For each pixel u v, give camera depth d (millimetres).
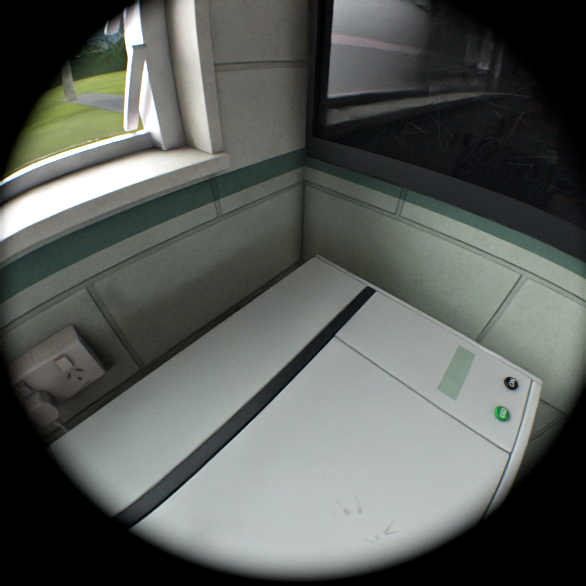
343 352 317
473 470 218
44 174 289
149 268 362
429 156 286
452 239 386
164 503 197
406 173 314
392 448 238
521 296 351
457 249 388
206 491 208
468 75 222
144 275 361
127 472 212
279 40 345
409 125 284
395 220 437
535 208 237
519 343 381
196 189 363
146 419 251
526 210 244
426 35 227
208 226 407
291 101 415
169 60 308
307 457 232
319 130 365
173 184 315
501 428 246
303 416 261
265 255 546
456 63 223
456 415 260
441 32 216
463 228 368
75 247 276
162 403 265
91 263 298
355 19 260
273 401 272
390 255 476
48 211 235
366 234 490
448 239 391
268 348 320
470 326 431
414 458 230
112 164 328
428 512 195
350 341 329
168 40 294
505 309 376
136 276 352
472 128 243
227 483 214
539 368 372
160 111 332
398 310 369
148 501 197
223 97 329
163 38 288
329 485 215
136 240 330
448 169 279
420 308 486
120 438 235
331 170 475
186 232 382
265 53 340
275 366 302
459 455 230
